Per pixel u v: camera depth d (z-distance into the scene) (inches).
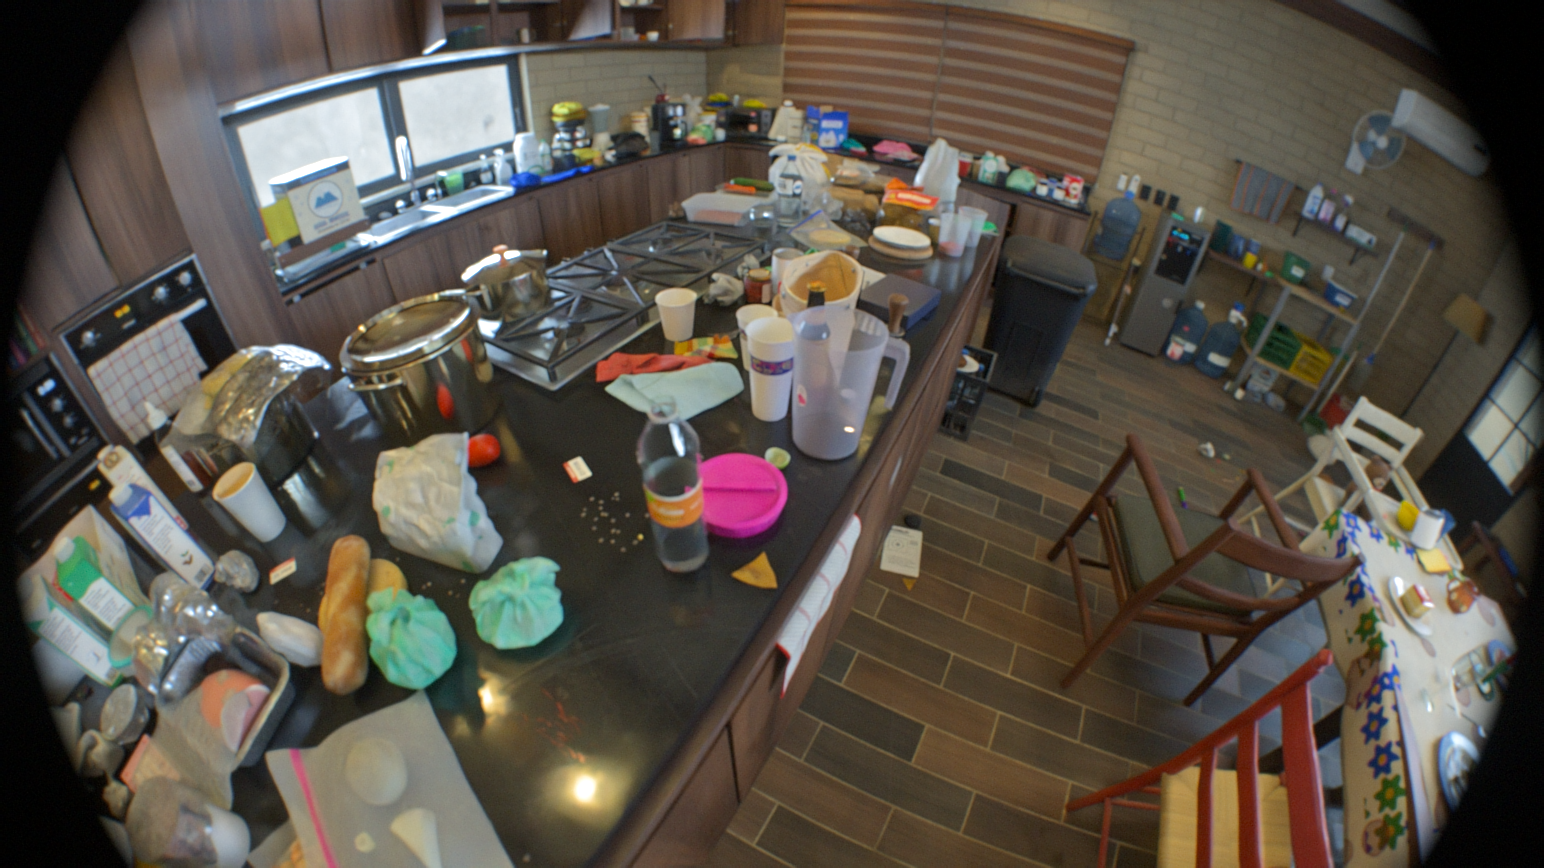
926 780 46.42
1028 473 84.55
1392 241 73.04
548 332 40.62
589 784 16.73
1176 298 111.39
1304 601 34.91
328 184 57.74
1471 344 62.33
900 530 73.84
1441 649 22.24
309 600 20.86
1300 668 19.77
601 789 16.64
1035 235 117.73
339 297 65.96
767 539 26.98
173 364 41.67
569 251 110.89
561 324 42.15
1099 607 63.01
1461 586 24.29
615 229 121.45
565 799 16.12
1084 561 61.70
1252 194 92.54
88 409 31.27
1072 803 41.56
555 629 21.97
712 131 143.49
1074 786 44.33
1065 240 114.15
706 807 25.94
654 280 48.45
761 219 72.20
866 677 56.11
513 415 34.14
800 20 128.52
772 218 72.85
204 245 42.14
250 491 21.33
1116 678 54.34
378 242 70.15
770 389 32.69
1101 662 56.34
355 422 32.76
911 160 127.66
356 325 70.74
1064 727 50.02
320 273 61.26
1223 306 115.66
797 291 41.60
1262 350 103.51
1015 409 99.47
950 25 110.69
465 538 22.48
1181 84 89.81
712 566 25.45
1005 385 100.76
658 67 135.42
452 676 19.38
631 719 19.06
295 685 17.14
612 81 123.34
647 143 122.66
